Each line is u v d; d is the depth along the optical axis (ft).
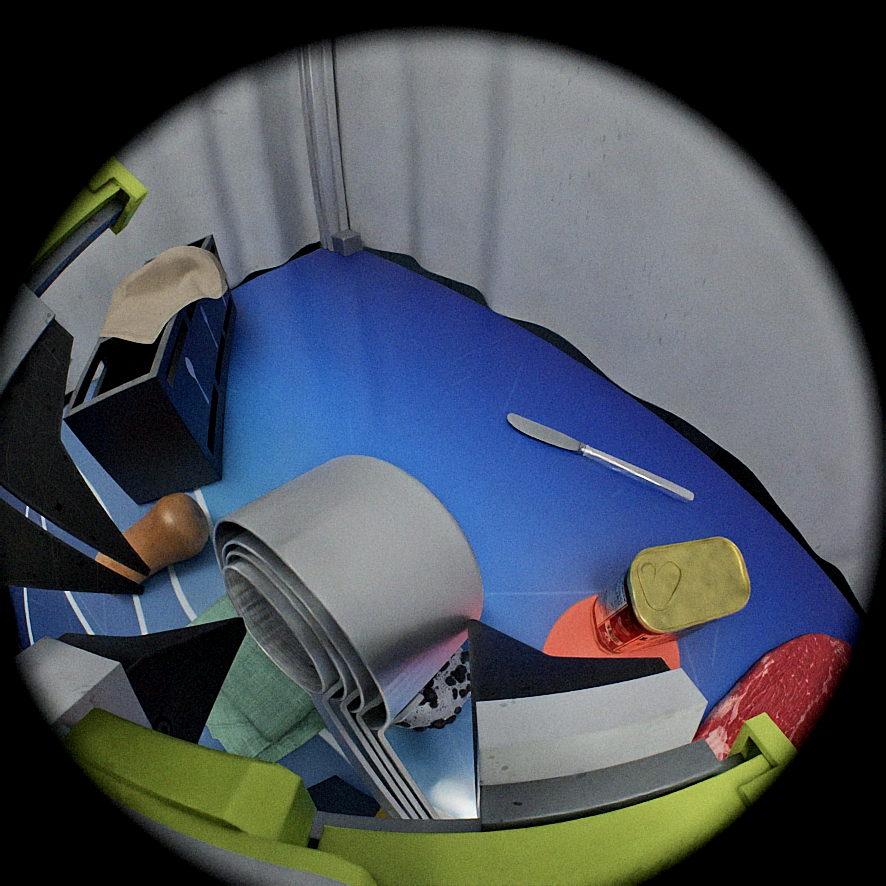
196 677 0.299
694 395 1.232
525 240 1.327
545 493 1.165
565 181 1.058
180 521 0.926
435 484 1.186
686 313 1.033
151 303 1.098
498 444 1.264
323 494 0.361
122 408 0.830
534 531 1.099
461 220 1.539
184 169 1.236
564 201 1.124
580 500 1.151
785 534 1.051
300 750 0.774
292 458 1.243
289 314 1.704
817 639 0.772
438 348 1.526
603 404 1.366
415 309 1.684
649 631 0.699
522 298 1.550
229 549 0.392
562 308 1.484
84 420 0.795
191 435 1.001
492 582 1.021
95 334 1.444
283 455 1.250
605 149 0.868
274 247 1.916
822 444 0.854
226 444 1.281
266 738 0.734
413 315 1.657
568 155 0.968
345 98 1.305
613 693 0.182
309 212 2.005
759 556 1.015
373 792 0.361
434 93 1.063
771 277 0.737
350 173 1.712
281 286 1.869
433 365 1.470
